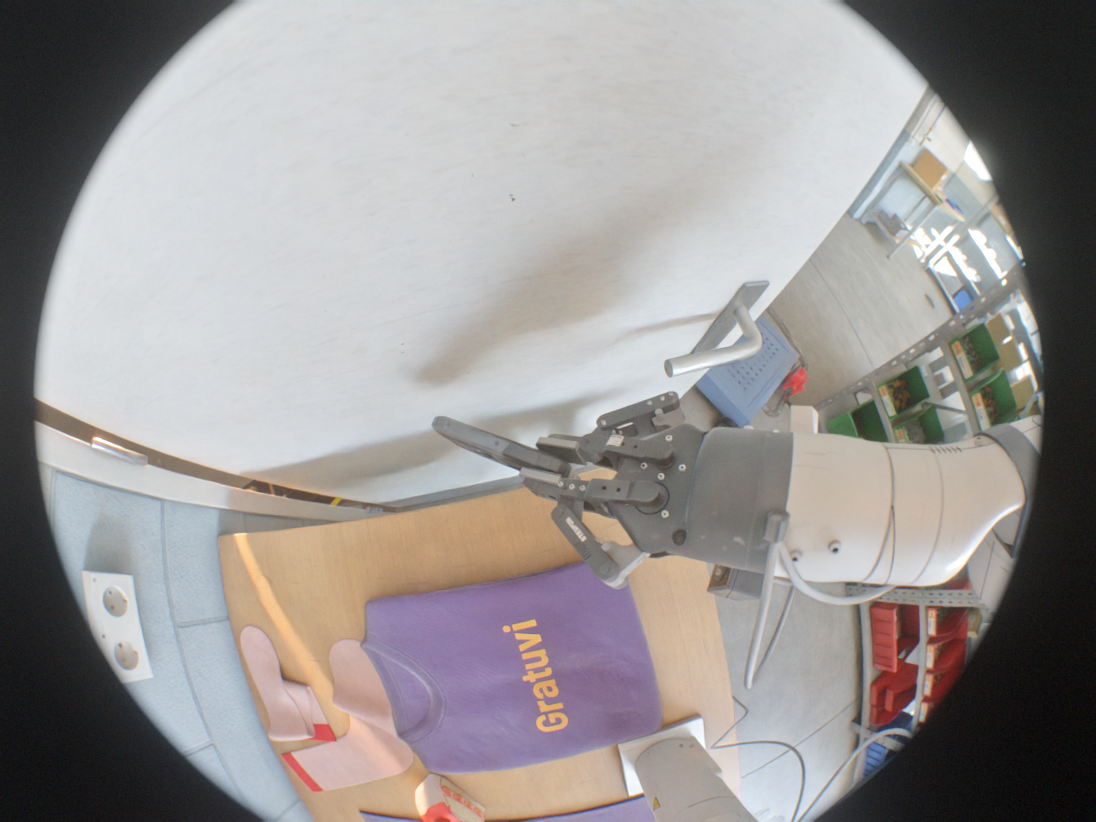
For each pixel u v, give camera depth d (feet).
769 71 0.291
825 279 5.623
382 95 0.294
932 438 2.383
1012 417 1.054
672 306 1.029
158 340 0.470
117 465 0.656
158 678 0.429
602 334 1.109
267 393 0.871
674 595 1.191
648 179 0.542
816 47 0.212
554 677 1.003
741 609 3.474
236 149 0.258
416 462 2.088
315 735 0.859
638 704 0.921
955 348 1.602
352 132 0.330
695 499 0.445
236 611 1.086
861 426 3.919
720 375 4.079
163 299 0.395
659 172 0.527
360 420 1.265
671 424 0.668
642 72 0.326
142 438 0.774
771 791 1.969
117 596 0.423
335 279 0.586
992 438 0.175
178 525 0.974
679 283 0.910
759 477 0.396
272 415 1.008
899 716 1.620
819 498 0.329
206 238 0.355
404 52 0.245
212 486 1.287
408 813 0.705
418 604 1.082
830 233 6.347
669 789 0.578
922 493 0.231
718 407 4.238
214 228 0.349
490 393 1.346
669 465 0.580
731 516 0.405
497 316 0.877
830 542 0.305
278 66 0.186
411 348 0.907
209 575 1.066
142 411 0.644
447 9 0.202
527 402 1.545
